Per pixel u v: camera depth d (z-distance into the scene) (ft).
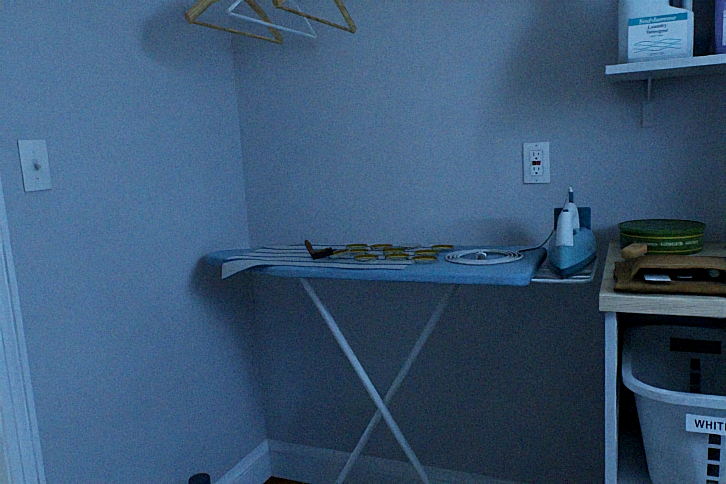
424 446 6.557
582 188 5.483
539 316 5.827
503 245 5.858
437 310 5.364
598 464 5.825
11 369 4.309
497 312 5.989
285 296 6.975
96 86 5.033
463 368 6.229
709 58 4.124
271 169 6.779
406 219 6.221
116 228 5.237
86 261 4.951
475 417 6.262
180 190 5.977
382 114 6.144
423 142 6.017
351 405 6.850
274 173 6.771
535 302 5.821
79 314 4.891
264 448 7.319
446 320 6.220
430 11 5.782
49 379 4.643
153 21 5.627
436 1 5.744
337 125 6.366
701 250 4.744
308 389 7.053
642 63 4.291
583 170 5.455
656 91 5.121
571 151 5.471
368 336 6.619
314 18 5.081
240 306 6.906
